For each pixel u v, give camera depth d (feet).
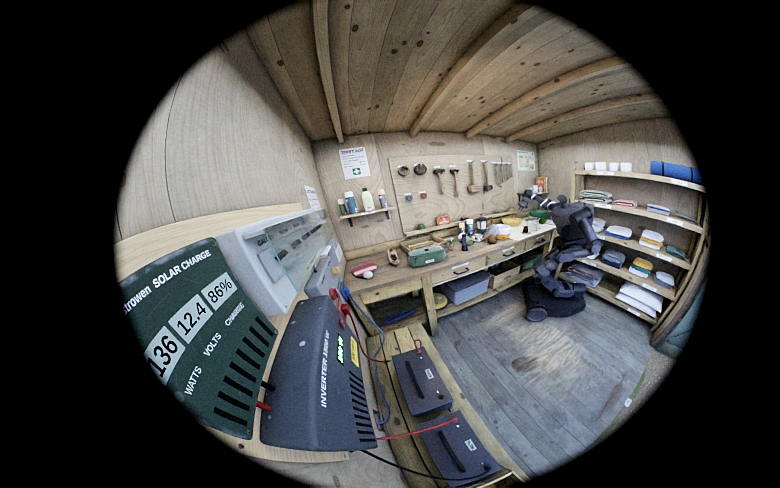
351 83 1.655
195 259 0.295
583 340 2.768
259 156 1.097
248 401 0.208
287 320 0.974
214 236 0.531
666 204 1.432
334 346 0.956
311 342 0.777
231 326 0.361
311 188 2.810
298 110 1.917
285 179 1.695
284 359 0.630
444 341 4.207
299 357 0.659
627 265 3.028
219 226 0.577
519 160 5.428
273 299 0.742
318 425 0.313
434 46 1.056
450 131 4.234
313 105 1.934
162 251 0.207
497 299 5.529
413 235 5.056
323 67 1.037
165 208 0.239
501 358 3.254
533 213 6.285
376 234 4.654
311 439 0.221
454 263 3.529
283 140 1.654
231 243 0.574
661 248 1.666
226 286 0.416
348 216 3.710
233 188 0.760
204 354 0.184
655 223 1.974
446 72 1.653
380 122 3.176
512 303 5.142
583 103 1.801
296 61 0.852
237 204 0.803
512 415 1.697
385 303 5.433
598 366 1.812
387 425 1.359
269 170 1.300
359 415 0.634
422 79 1.824
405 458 0.763
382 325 4.417
